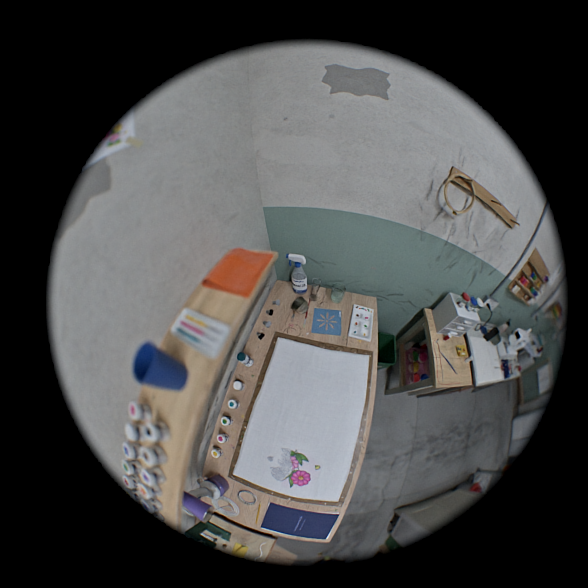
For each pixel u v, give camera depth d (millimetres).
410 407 981
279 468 340
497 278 416
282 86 137
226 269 369
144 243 172
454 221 380
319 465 351
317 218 601
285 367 609
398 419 933
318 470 336
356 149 328
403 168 325
